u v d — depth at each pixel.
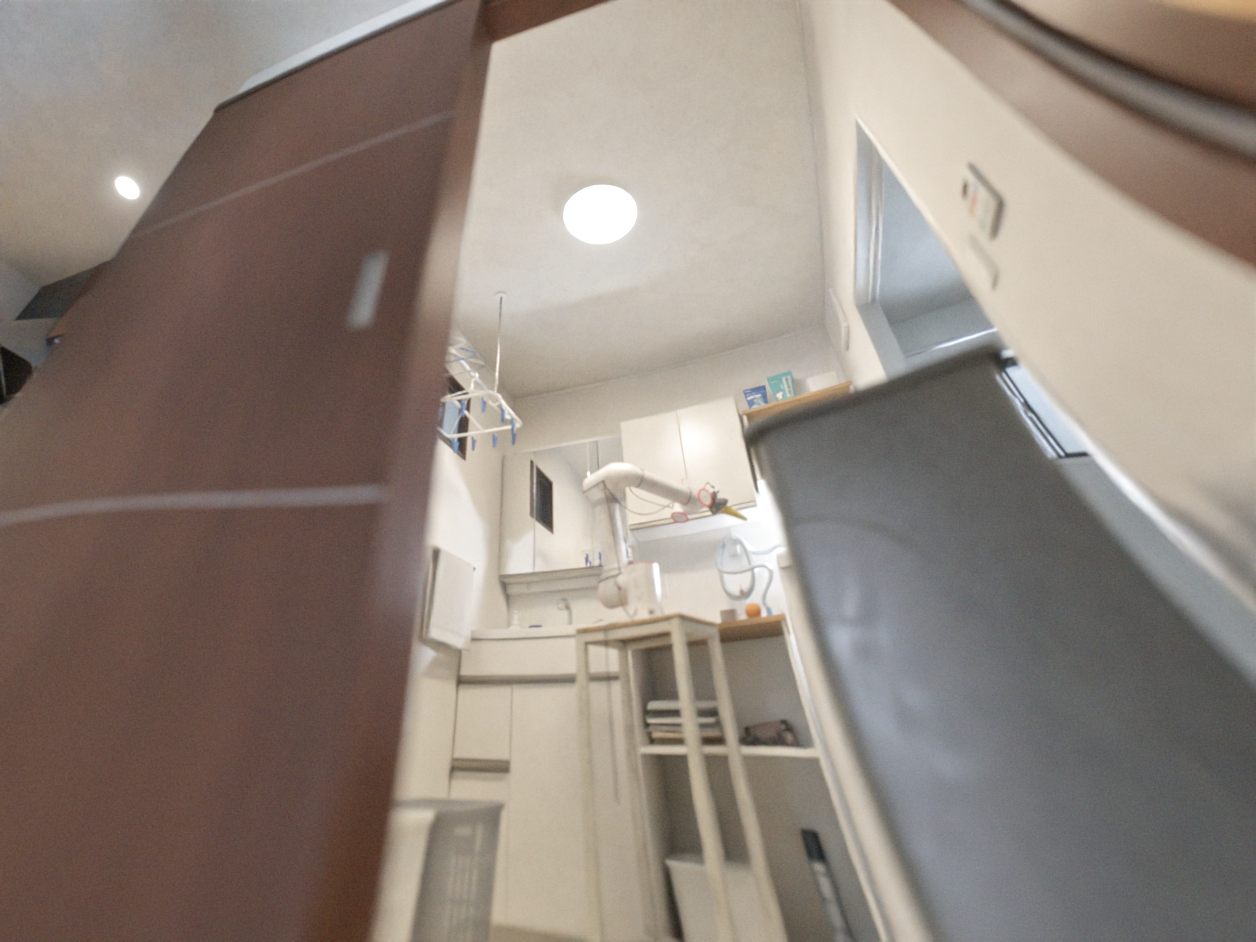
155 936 0.378
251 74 2.268
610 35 2.159
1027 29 0.760
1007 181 0.944
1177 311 0.662
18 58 2.188
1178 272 0.644
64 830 0.445
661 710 1.895
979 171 1.044
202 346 0.915
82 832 0.438
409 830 1.128
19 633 0.605
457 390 3.082
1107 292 0.755
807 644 1.723
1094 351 0.815
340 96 1.512
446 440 2.743
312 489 0.615
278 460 0.666
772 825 1.808
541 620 2.606
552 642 2.090
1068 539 0.650
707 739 1.786
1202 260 0.614
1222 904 0.513
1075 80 0.647
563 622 2.562
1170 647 0.582
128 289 1.203
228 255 1.117
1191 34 0.604
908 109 1.336
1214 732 0.551
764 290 3.068
